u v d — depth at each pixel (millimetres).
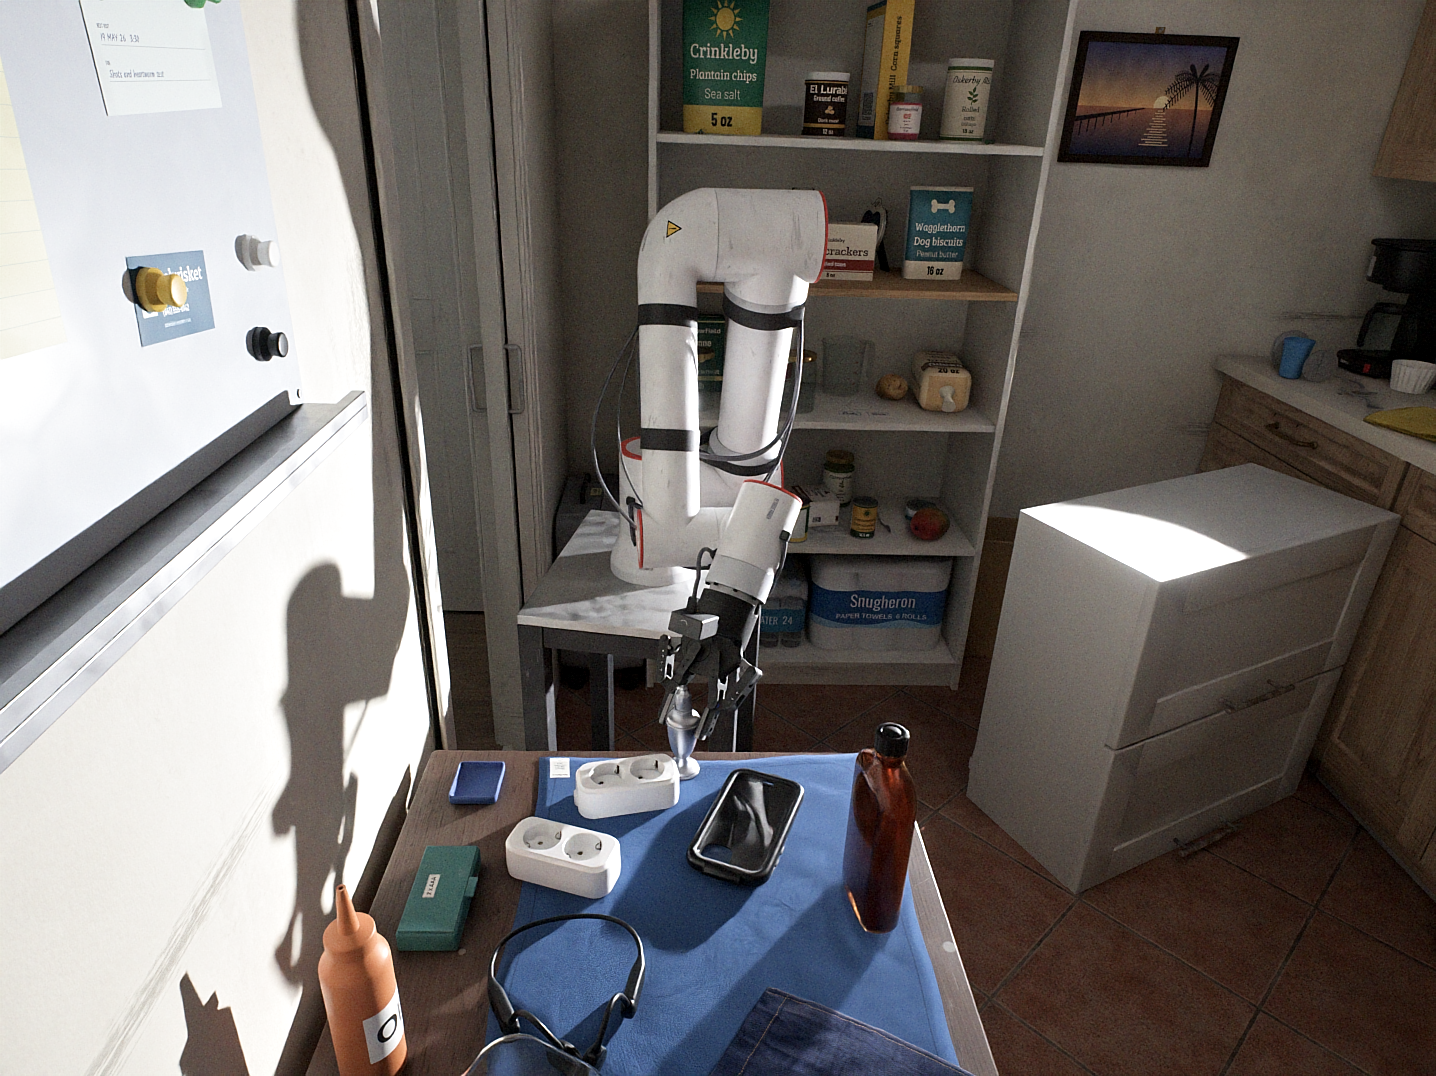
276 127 730
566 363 2604
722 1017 817
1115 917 1904
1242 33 2302
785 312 1220
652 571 1465
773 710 2525
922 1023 817
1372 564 1978
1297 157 2431
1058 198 2456
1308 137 2411
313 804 829
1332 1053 1639
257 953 721
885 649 2665
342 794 901
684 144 2351
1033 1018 1683
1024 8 2165
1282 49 2320
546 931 895
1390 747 2023
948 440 2715
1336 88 2363
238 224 654
